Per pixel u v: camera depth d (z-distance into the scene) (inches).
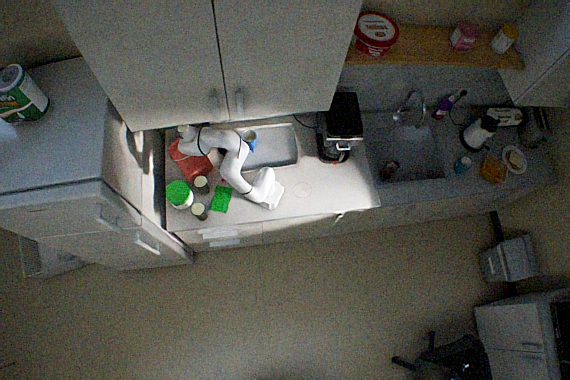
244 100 47.16
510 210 100.11
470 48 51.76
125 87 39.53
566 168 74.86
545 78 48.46
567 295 67.19
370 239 105.16
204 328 93.21
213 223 67.20
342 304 98.24
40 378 82.95
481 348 75.46
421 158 83.11
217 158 71.70
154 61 36.36
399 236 106.13
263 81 43.68
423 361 71.15
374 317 97.56
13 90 34.20
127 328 91.12
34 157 40.07
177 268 98.07
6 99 35.05
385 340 95.53
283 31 35.47
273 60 39.97
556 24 42.62
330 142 63.81
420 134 82.29
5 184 38.51
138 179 55.47
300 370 91.36
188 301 95.29
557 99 55.75
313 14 33.54
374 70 63.67
